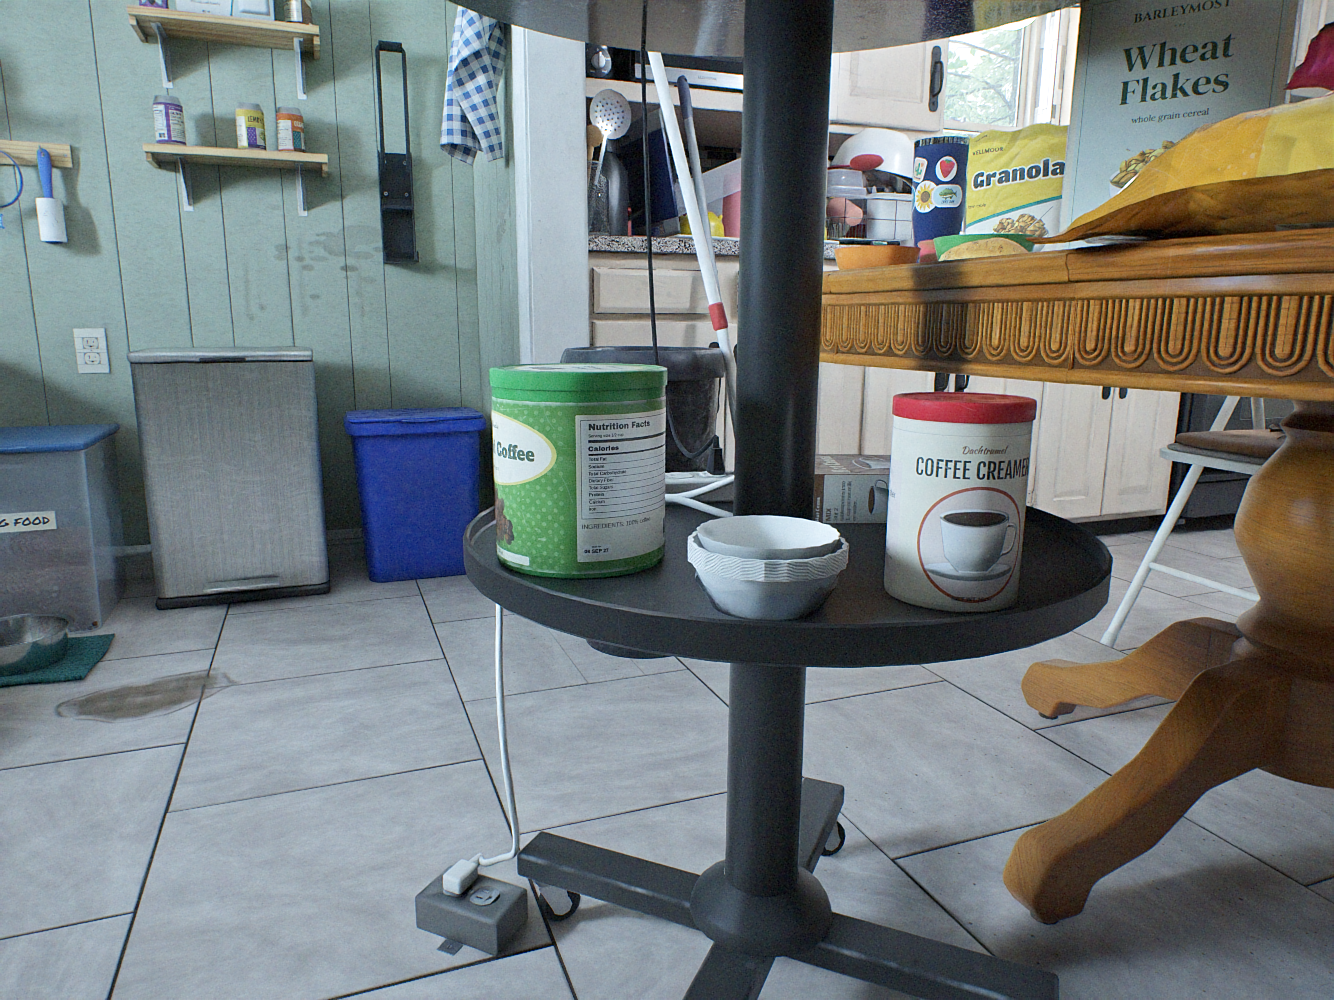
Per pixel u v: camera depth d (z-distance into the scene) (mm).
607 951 995
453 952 990
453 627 2039
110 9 2164
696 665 1820
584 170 1938
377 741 1487
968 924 1042
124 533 2394
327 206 2418
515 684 1722
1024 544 817
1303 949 1003
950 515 613
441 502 2380
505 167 2125
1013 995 800
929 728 1543
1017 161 1327
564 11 943
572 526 692
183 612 2135
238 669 1790
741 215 776
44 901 1077
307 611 2146
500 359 2345
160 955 986
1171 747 1076
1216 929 1035
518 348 2125
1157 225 611
